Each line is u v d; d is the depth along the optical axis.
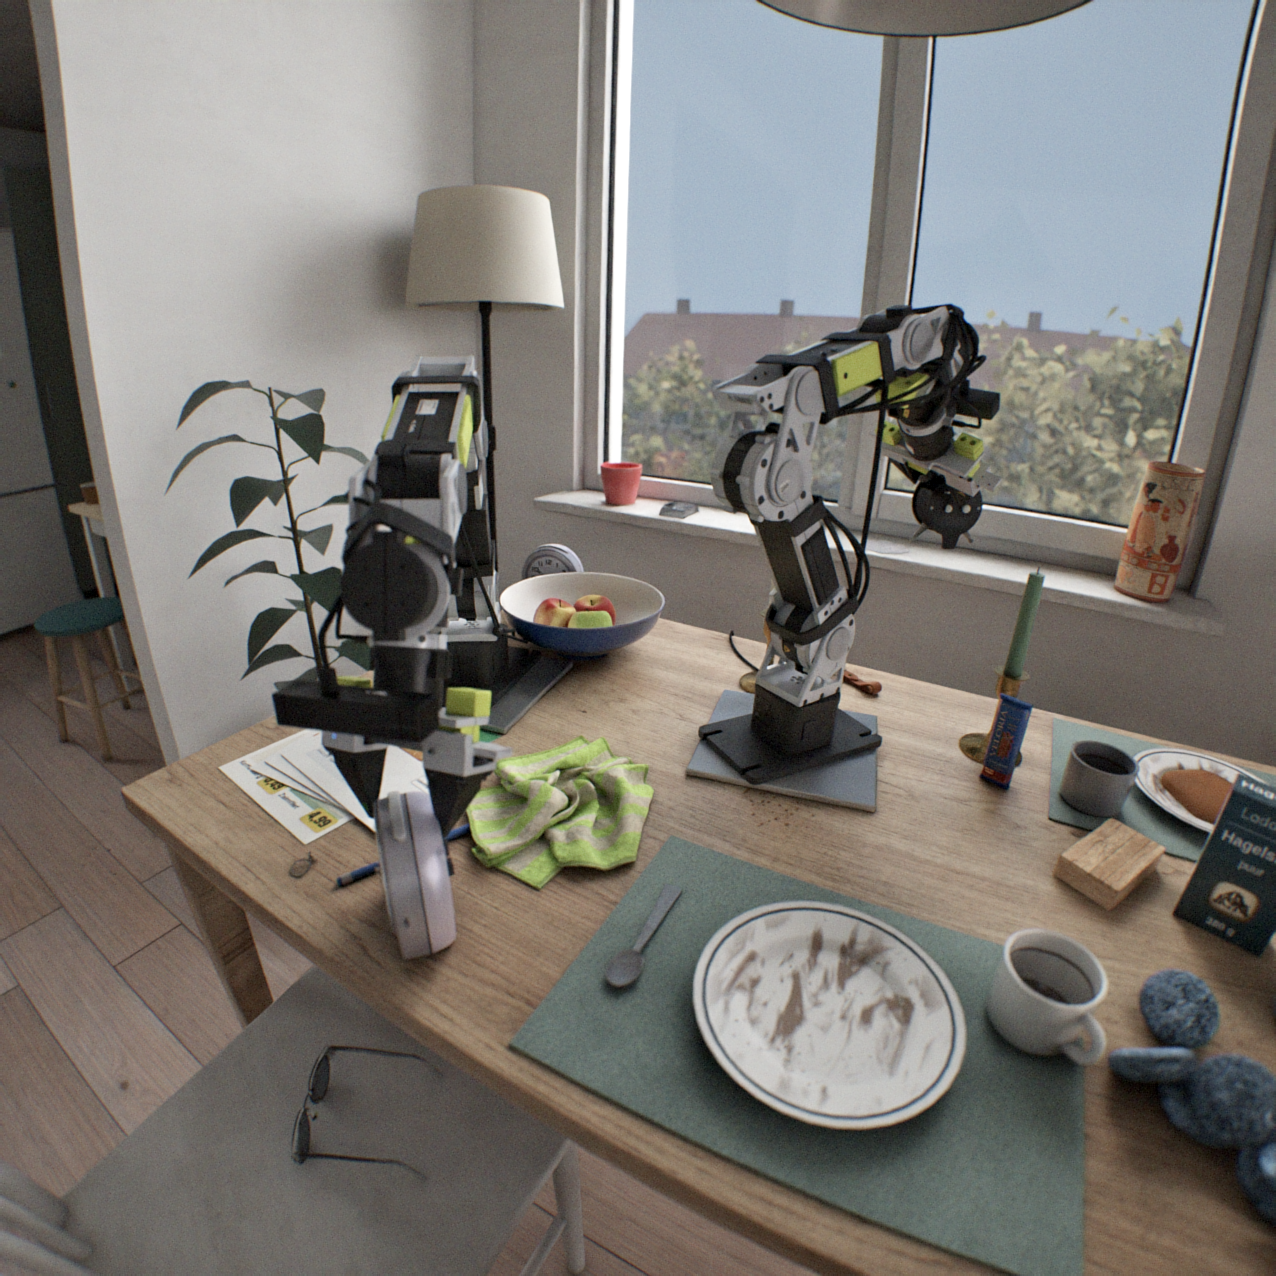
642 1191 0.978
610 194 1.612
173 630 1.307
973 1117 0.407
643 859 0.660
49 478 2.844
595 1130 0.408
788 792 0.761
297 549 1.267
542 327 1.755
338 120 1.329
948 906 0.602
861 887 0.627
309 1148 0.623
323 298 1.431
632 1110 0.420
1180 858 0.650
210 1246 0.515
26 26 1.850
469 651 0.926
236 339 1.281
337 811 0.704
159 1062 1.102
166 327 1.152
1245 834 0.514
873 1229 0.346
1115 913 0.583
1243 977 0.497
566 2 1.417
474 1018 0.484
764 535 0.733
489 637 0.931
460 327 1.814
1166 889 0.608
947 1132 0.399
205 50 1.045
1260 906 0.510
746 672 1.063
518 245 1.378
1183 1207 0.334
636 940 0.560
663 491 1.784
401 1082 0.708
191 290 1.173
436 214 1.345
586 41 1.459
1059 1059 0.443
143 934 1.383
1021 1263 0.316
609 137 1.557
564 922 0.580
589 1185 0.985
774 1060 0.447
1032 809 0.740
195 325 1.200
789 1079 0.430
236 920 0.807
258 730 0.848
